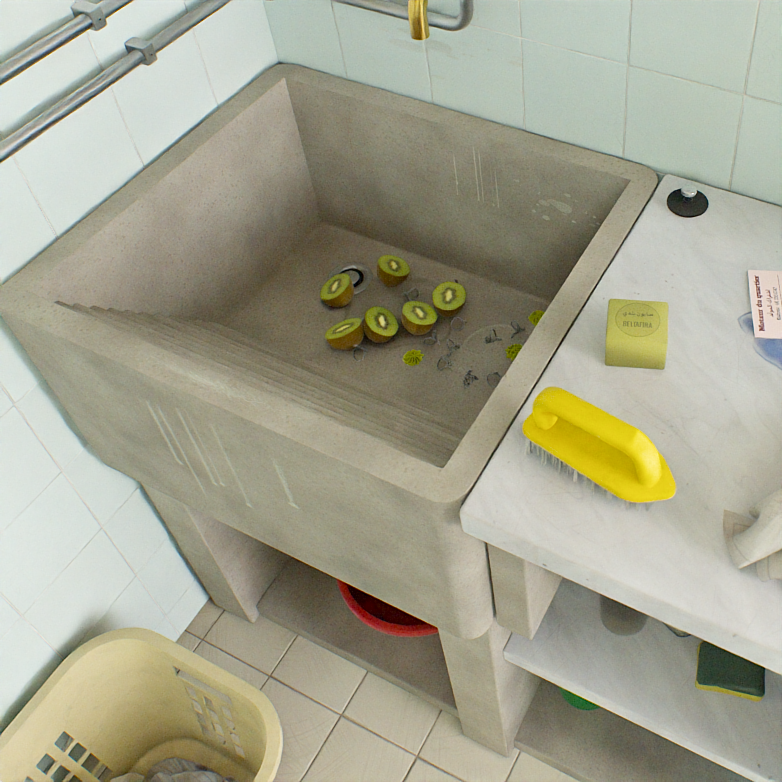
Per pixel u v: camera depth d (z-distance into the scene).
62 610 1.358
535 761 1.509
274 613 1.645
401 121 1.337
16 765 1.298
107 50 1.131
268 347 1.352
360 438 0.932
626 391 0.971
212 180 1.310
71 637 1.394
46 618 1.333
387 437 1.001
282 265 1.517
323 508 1.025
